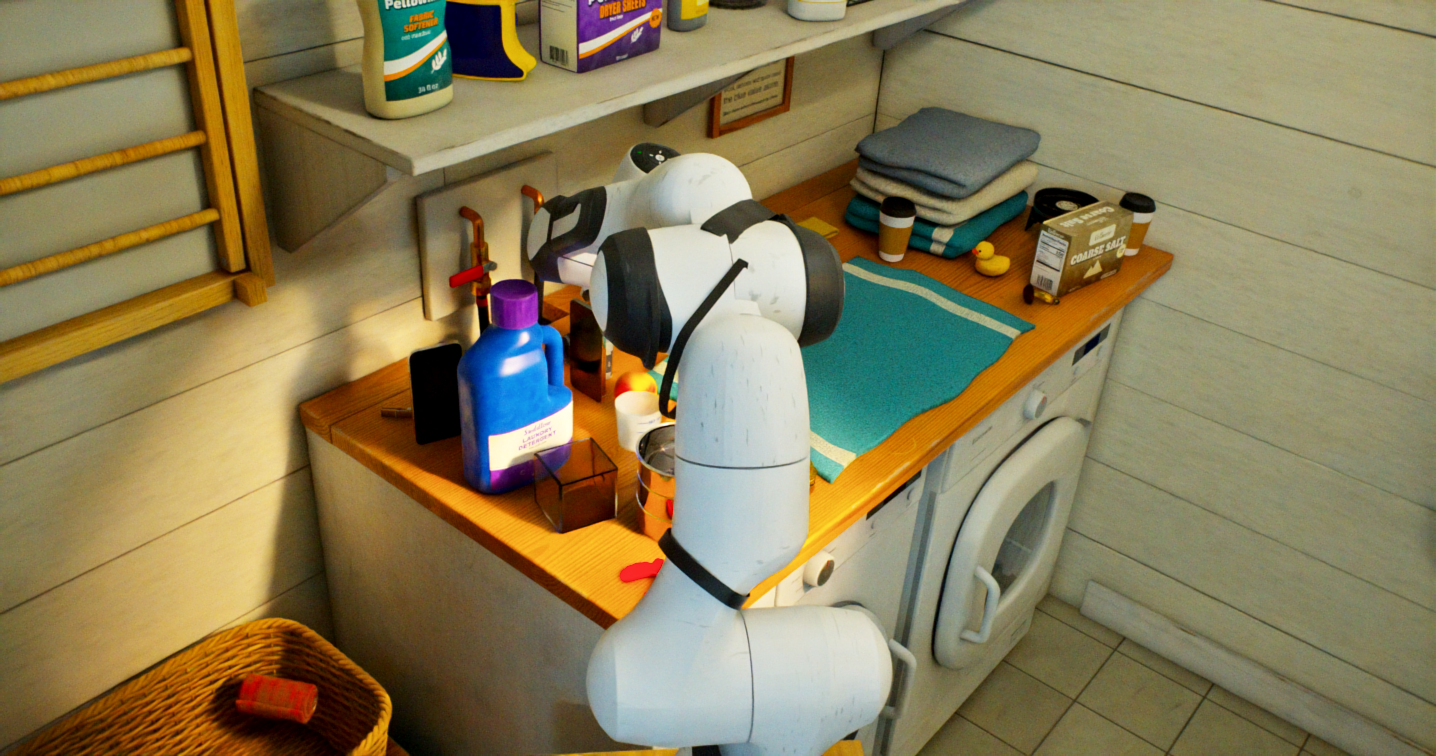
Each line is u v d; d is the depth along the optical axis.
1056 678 2.578
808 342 1.035
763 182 2.387
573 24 1.536
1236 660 2.536
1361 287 2.111
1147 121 2.244
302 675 1.749
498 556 1.486
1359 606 2.333
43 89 1.231
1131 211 2.161
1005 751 2.398
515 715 1.623
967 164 2.162
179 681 1.659
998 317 2.025
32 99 1.248
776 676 0.965
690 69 1.614
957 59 2.448
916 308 2.037
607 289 0.977
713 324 0.949
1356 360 2.163
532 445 1.531
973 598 2.089
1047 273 2.113
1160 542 2.566
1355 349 2.157
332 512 1.755
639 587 1.411
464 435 1.511
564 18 1.541
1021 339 1.978
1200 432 2.410
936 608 2.122
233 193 1.438
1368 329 2.130
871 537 1.780
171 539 1.612
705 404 0.928
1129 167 2.299
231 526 1.682
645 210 1.084
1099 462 2.591
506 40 1.498
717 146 2.224
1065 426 2.174
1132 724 2.481
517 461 1.525
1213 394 2.363
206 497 1.630
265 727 1.774
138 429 1.510
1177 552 2.549
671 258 0.978
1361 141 2.023
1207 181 2.214
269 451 1.684
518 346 1.457
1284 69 2.058
